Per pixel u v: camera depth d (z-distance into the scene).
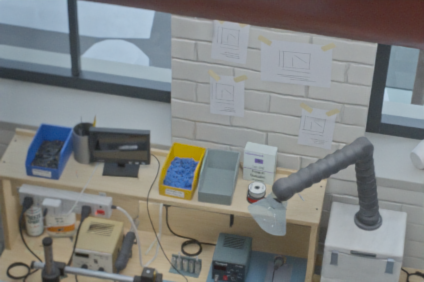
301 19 0.499
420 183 3.543
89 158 3.496
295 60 3.312
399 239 3.465
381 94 3.611
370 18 0.491
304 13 0.495
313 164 3.230
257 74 3.364
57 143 3.532
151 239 3.747
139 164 3.481
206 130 3.524
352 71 3.313
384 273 3.466
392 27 0.493
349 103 3.387
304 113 3.429
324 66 3.312
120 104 3.720
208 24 3.276
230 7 0.498
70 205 3.430
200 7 0.504
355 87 3.347
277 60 3.320
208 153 3.507
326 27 0.504
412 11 0.484
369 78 3.320
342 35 0.512
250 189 3.416
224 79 3.389
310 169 3.220
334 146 3.497
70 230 3.705
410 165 3.603
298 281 3.653
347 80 3.335
